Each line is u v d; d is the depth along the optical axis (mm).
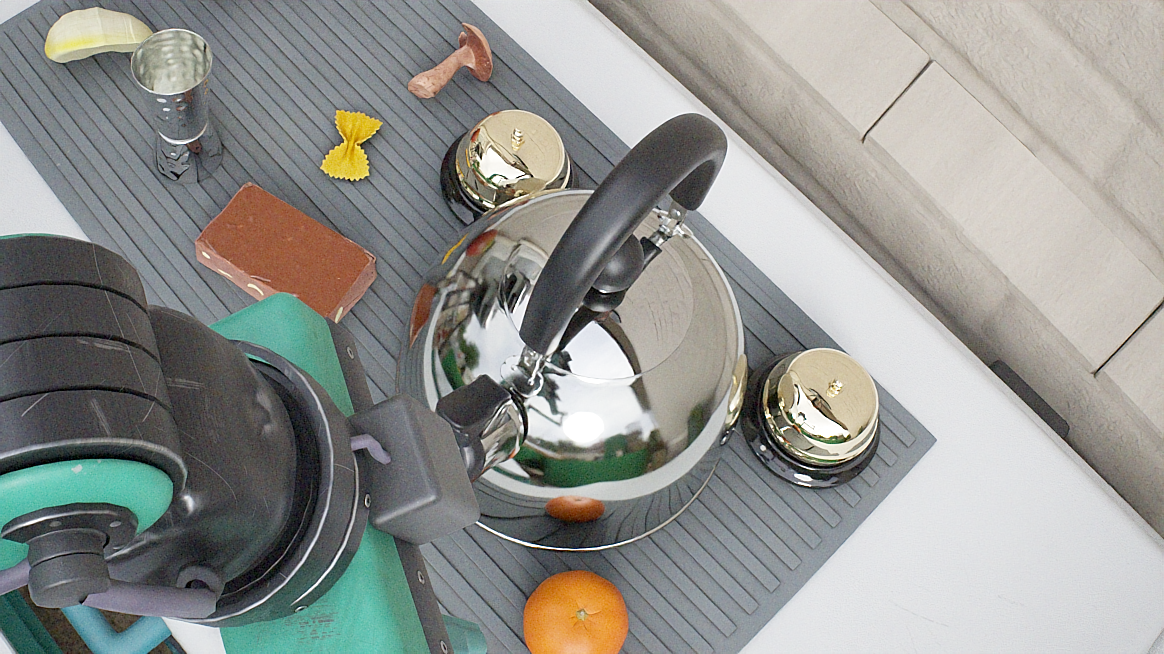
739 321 640
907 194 862
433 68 774
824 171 921
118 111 754
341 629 299
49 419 203
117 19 755
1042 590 677
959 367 747
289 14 809
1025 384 785
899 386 735
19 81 755
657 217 642
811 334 741
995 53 792
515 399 583
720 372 610
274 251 696
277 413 276
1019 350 845
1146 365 773
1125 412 791
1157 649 693
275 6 811
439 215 748
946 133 836
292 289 686
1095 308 791
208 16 802
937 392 736
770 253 771
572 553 650
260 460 264
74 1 792
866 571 671
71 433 203
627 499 603
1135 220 766
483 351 590
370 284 715
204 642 629
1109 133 750
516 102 797
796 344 736
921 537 686
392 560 321
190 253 711
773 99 925
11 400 202
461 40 800
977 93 826
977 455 717
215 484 245
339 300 687
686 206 618
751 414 697
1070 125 770
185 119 685
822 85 874
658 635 635
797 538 673
